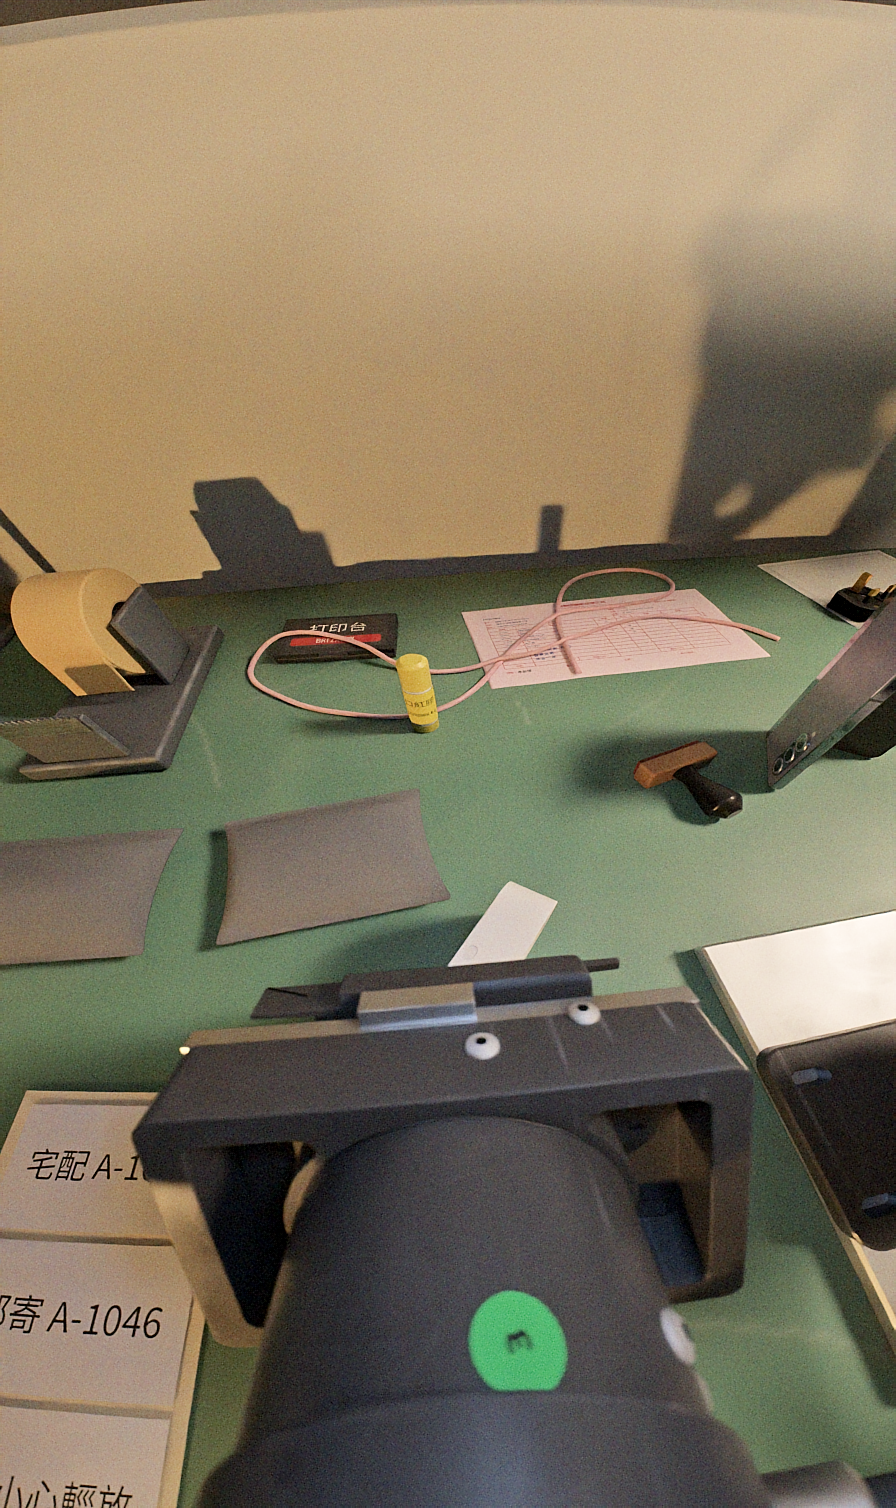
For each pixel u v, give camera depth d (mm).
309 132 277
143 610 360
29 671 445
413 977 104
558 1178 67
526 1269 54
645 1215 98
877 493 552
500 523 552
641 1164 95
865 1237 151
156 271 333
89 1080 212
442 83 261
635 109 277
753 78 264
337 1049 88
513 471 499
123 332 364
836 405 461
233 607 511
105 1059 219
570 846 291
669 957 243
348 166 294
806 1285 157
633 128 285
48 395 396
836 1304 153
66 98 248
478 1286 52
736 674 400
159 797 331
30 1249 169
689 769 308
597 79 263
